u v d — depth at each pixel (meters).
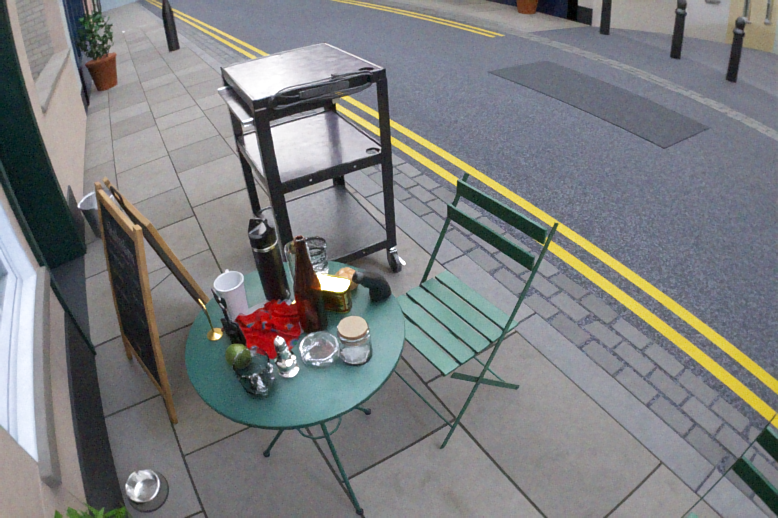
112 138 4.409
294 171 2.054
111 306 2.401
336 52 2.195
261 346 1.213
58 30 4.400
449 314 1.650
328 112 2.577
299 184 2.003
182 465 1.664
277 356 1.111
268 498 1.568
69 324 1.873
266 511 1.525
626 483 1.513
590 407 1.802
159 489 1.523
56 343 1.621
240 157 2.435
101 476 1.416
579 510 1.460
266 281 1.281
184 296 2.449
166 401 1.761
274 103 1.730
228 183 3.394
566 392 1.874
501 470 1.630
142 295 1.560
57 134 2.970
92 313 2.359
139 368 2.057
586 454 1.637
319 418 1.043
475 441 1.738
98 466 1.440
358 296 1.354
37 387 1.202
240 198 3.218
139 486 1.563
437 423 1.808
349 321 1.140
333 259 2.318
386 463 1.681
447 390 1.932
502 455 1.676
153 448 1.718
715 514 1.328
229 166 3.611
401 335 1.232
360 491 1.592
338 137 2.303
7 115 2.076
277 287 1.298
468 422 1.804
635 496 1.465
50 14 4.226
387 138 2.096
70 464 1.220
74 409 1.486
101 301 2.436
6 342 1.254
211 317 1.308
